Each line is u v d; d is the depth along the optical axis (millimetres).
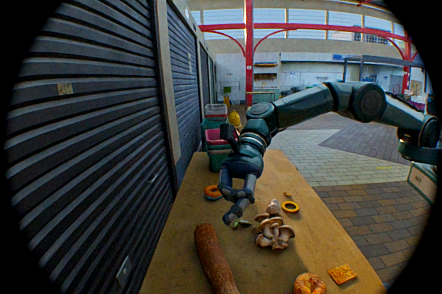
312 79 13689
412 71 10029
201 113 4036
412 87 6670
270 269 548
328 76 13569
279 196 912
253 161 319
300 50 14182
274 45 14126
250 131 371
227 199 316
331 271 514
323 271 523
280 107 394
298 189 962
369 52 13949
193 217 791
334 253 580
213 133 1362
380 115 387
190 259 594
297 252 600
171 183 1900
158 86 1583
